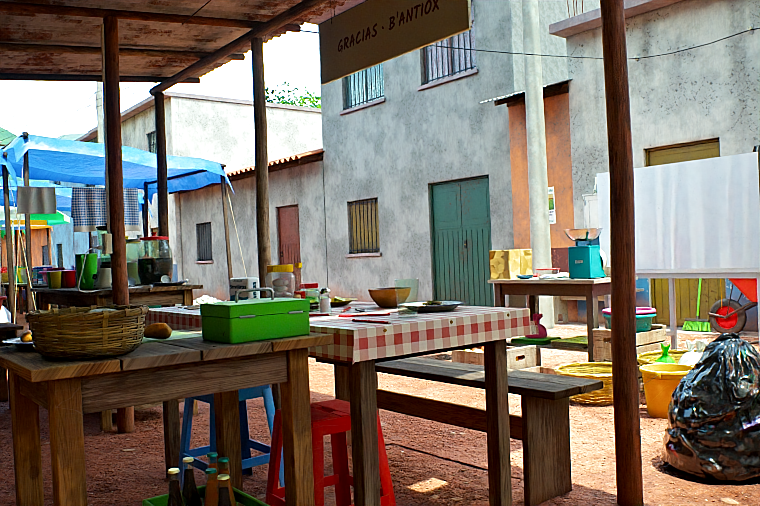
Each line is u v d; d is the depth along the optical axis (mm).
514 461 3112
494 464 2285
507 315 2224
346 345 1877
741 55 7170
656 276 4926
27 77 5105
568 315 8983
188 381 1568
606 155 8472
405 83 11512
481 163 10269
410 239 11542
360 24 3654
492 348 2278
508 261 5230
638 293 8197
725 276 4526
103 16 3917
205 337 1728
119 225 3921
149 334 1767
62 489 1382
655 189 4887
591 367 4703
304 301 1750
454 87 10643
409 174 11512
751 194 4357
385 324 1941
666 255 4841
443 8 3174
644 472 2871
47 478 3103
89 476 3117
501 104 9269
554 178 9083
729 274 4504
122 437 3817
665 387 3702
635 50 8116
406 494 2741
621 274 2483
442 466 3089
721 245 4521
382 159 12039
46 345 1407
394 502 2258
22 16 3948
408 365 3142
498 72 9954
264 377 1688
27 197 5166
